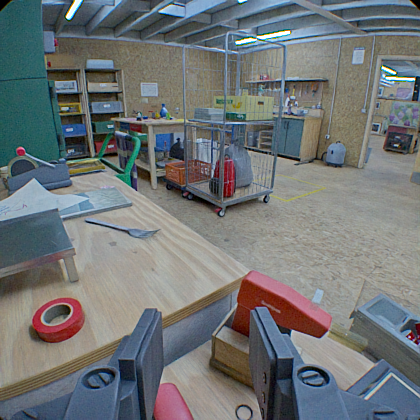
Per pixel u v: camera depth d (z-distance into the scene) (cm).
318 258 195.4
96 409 5.5
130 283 39.1
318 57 481.2
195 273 41.6
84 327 30.8
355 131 465.2
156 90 582.2
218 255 46.5
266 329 9.1
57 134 157.9
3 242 38.7
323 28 428.5
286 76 553.0
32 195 74.0
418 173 387.4
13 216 60.6
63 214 59.4
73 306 31.6
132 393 6.9
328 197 322.9
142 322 9.6
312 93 512.6
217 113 252.5
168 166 319.2
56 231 42.6
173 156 456.1
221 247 209.0
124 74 526.7
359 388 25.3
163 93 595.2
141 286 38.5
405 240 220.5
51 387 26.5
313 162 514.0
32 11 122.1
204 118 257.8
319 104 507.6
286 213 274.5
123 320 32.2
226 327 34.0
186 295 36.8
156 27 456.9
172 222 59.0
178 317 34.8
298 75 528.7
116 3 310.9
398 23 327.3
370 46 398.1
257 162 504.8
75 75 470.7
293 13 353.2
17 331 29.2
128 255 46.2
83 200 67.8
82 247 48.4
